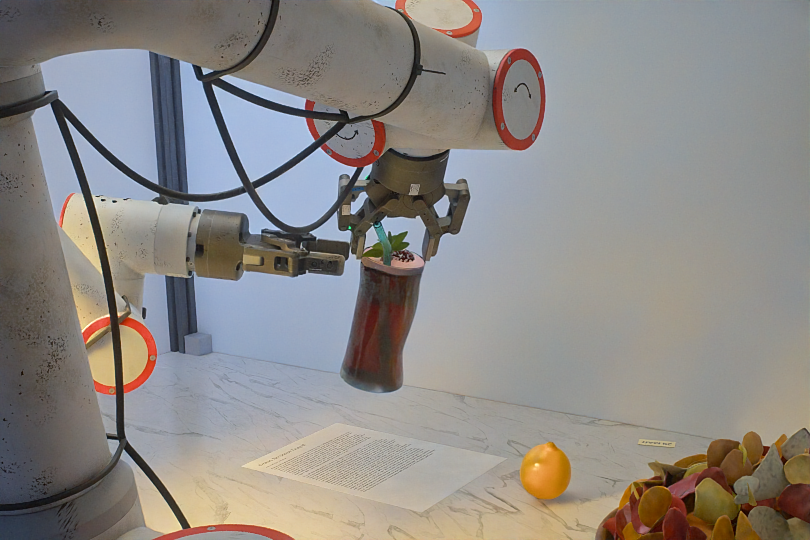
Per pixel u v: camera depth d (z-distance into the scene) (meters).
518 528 1.205
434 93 0.737
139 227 1.108
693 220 1.441
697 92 1.408
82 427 0.671
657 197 1.465
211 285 2.008
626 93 1.466
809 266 1.362
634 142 1.471
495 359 1.664
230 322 1.995
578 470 1.375
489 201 1.623
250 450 1.486
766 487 0.827
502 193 1.607
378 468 1.402
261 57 0.606
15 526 0.656
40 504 0.654
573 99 1.513
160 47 0.565
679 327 1.478
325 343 1.865
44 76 1.765
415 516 1.247
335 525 1.228
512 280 1.622
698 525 0.821
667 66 1.426
